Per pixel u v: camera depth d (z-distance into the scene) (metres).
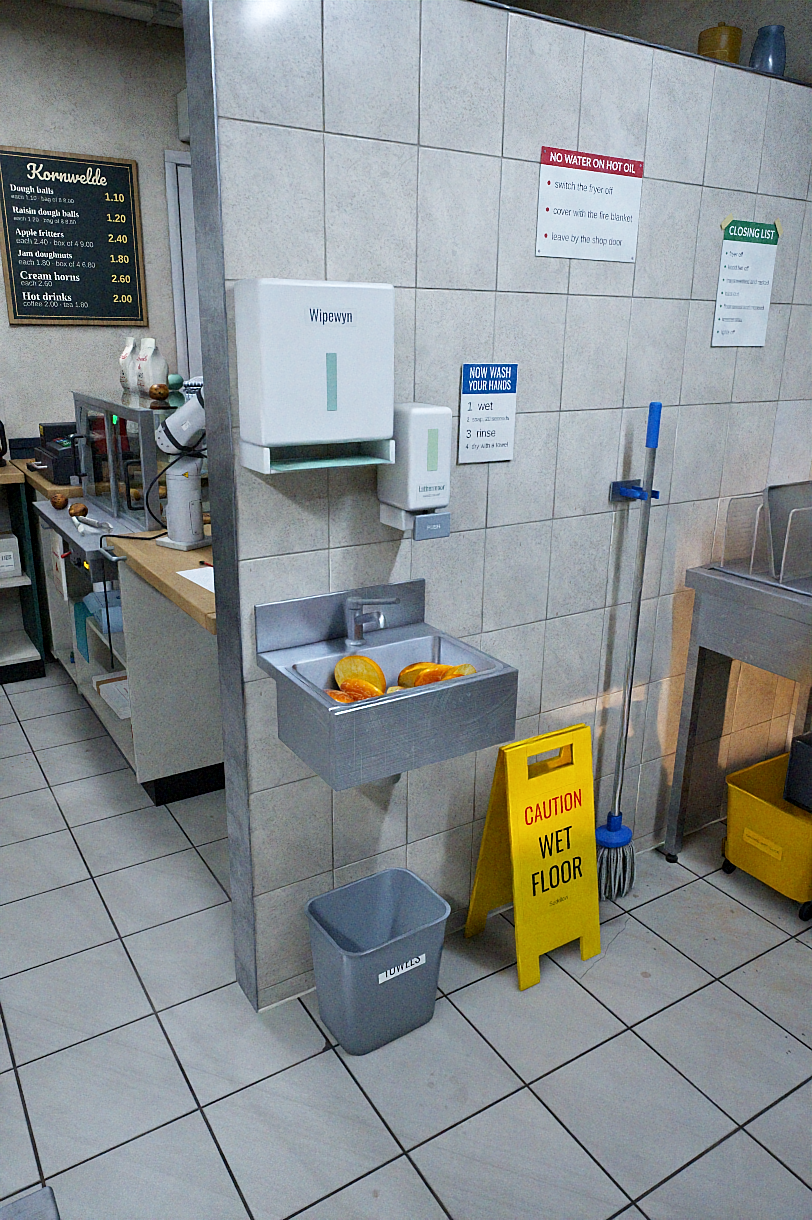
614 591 2.264
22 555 3.808
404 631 1.875
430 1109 1.756
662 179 1.985
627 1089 1.809
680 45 2.844
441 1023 1.974
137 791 2.937
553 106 1.781
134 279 3.976
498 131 1.729
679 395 2.200
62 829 2.712
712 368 2.238
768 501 2.195
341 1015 1.856
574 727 2.102
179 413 2.259
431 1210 1.554
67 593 3.338
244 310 1.494
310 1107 1.756
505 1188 1.596
